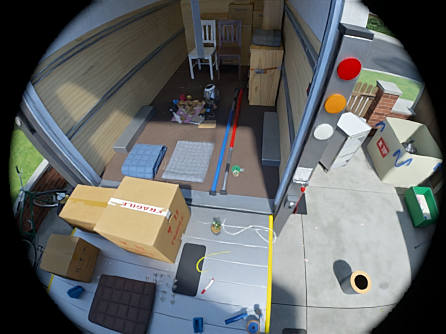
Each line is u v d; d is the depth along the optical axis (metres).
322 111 0.777
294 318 1.881
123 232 1.156
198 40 0.700
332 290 2.030
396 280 1.993
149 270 1.468
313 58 0.990
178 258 1.527
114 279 1.318
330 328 1.777
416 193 2.600
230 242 1.600
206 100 2.812
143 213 1.238
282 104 2.284
